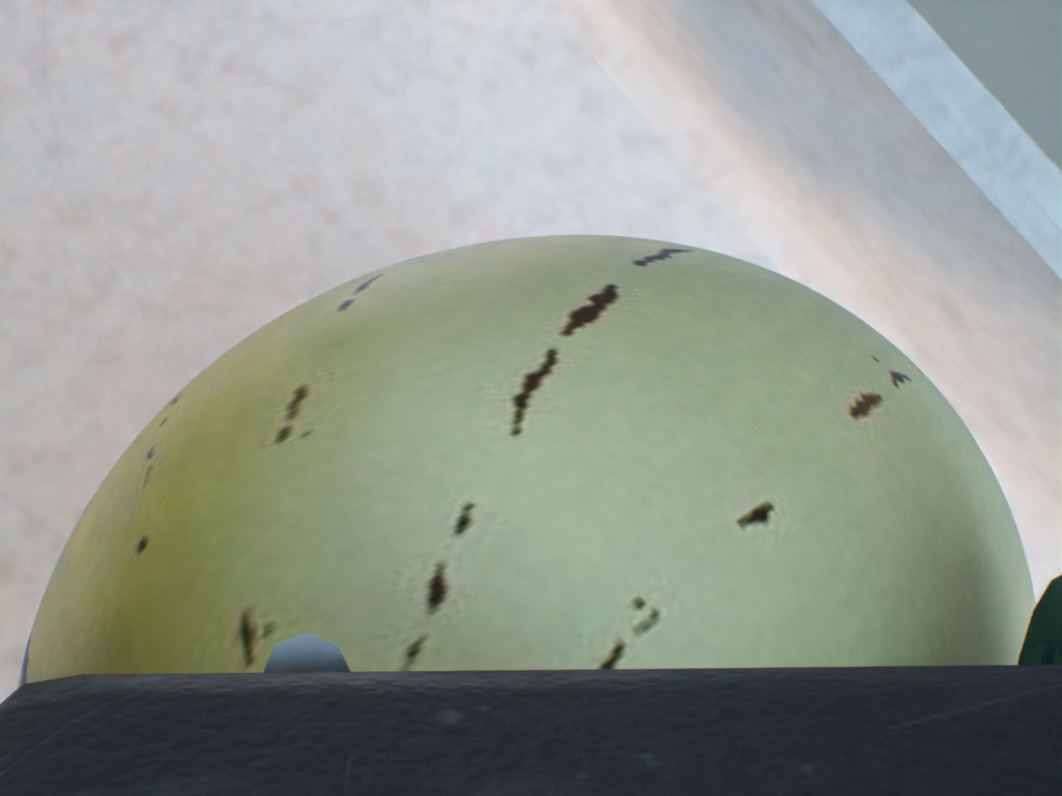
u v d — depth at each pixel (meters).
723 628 0.125
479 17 0.282
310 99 0.276
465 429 0.130
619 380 0.135
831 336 0.155
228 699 0.053
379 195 0.274
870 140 0.252
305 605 0.121
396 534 0.123
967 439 0.163
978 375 0.266
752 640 0.126
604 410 0.133
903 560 0.139
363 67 0.278
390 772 0.050
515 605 0.120
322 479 0.128
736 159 0.278
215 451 0.135
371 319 0.143
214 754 0.051
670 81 0.279
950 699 0.053
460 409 0.131
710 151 0.280
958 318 0.261
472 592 0.121
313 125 0.275
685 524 0.128
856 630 0.132
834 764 0.051
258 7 0.278
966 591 0.145
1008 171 0.240
